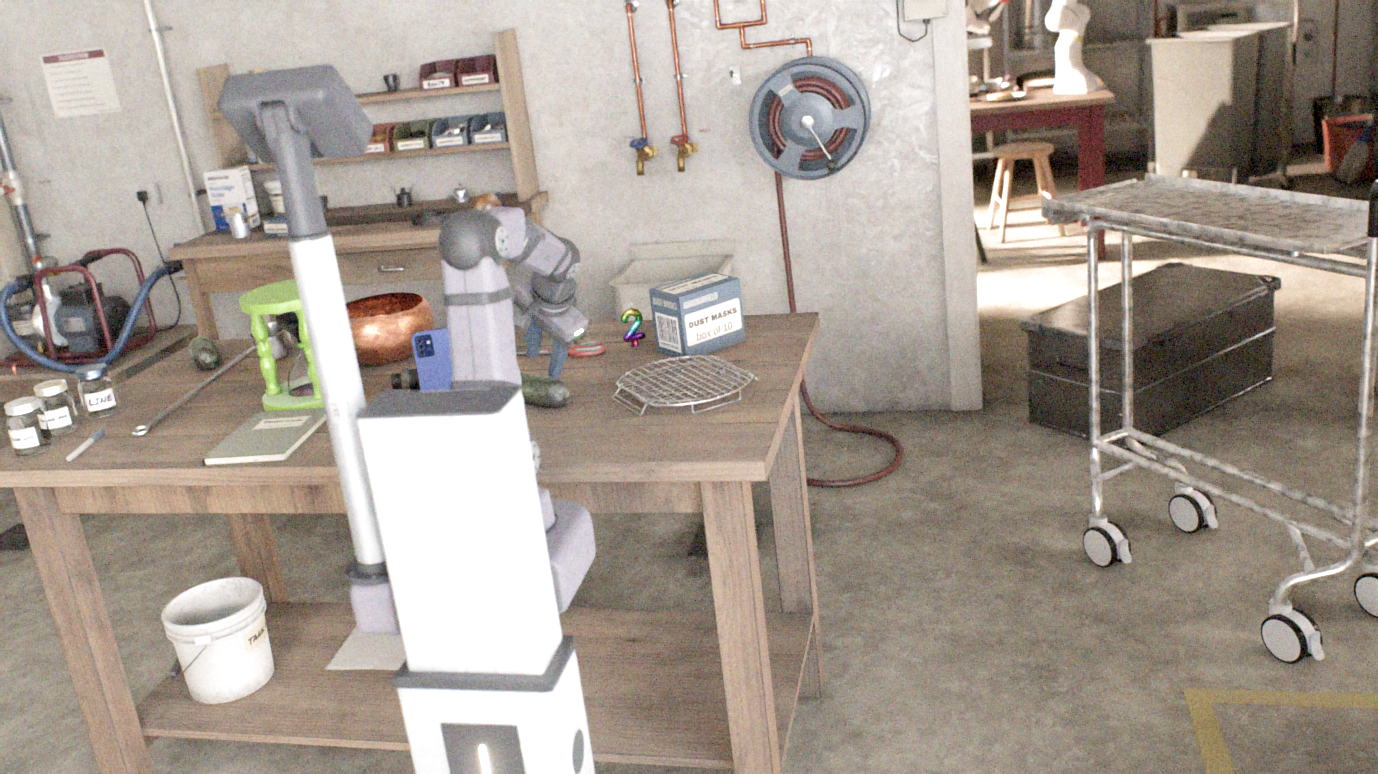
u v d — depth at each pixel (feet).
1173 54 20.214
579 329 6.426
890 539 10.869
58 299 14.792
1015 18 25.189
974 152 24.413
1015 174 24.909
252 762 8.866
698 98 13.144
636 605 10.325
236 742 9.135
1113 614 9.282
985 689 8.588
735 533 6.312
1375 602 8.754
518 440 4.828
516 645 4.960
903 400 13.667
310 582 11.506
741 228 13.493
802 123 12.152
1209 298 12.575
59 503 7.514
